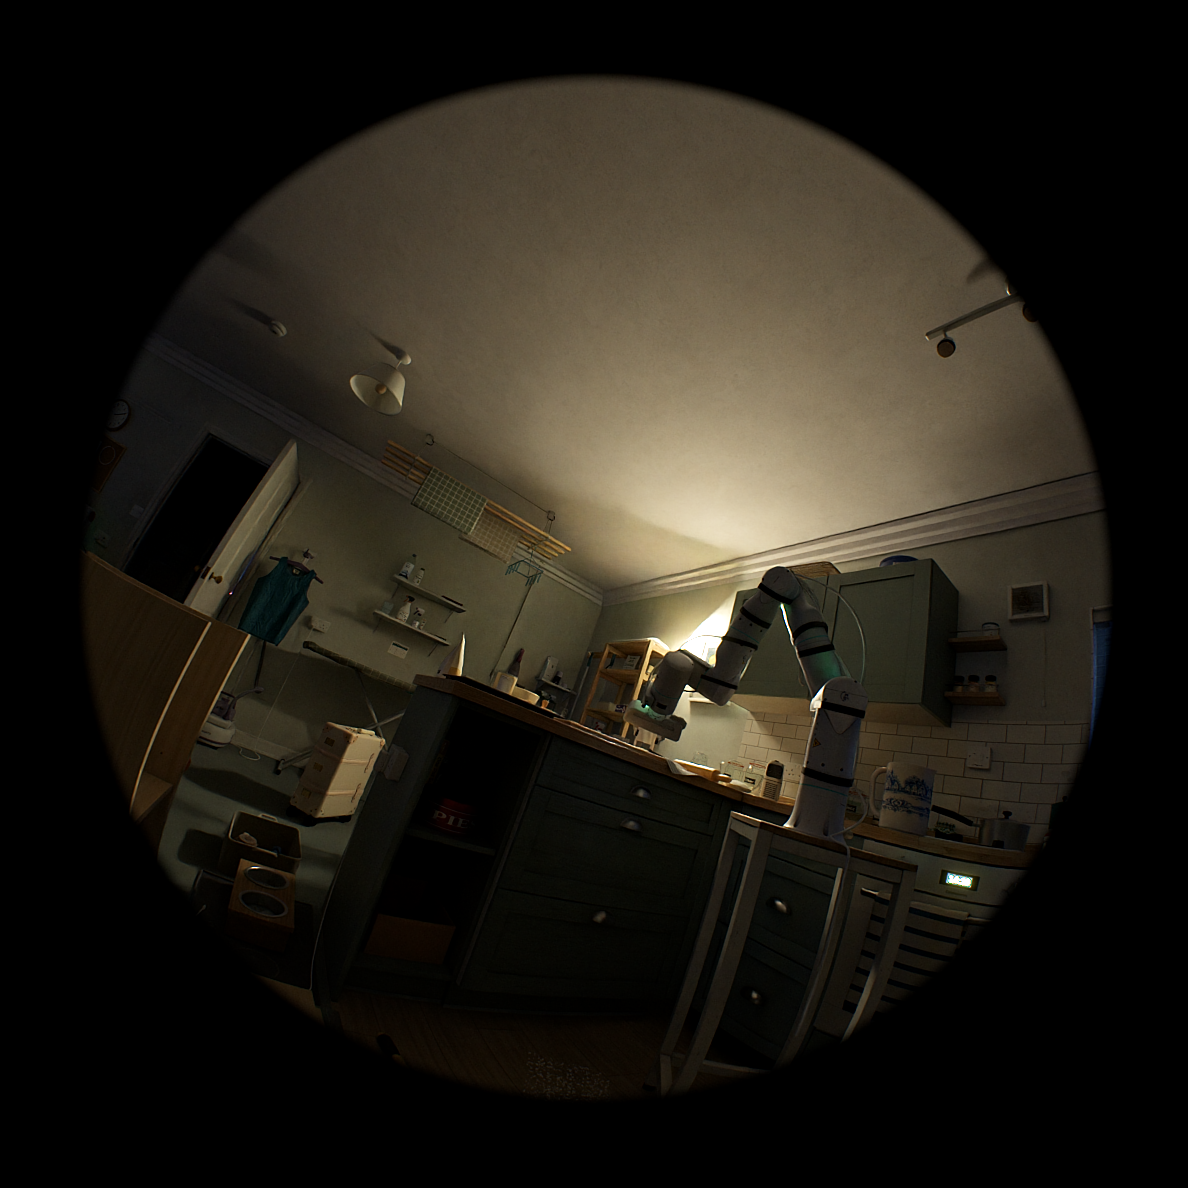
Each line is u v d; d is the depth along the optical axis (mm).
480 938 1168
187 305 2445
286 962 1005
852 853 912
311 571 3224
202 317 2545
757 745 2481
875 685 1769
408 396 2755
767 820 1596
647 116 1087
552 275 1704
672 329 1763
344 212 1646
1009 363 1333
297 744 3199
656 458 2535
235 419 3230
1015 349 1276
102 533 2607
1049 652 1514
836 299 1418
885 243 1189
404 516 3862
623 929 1413
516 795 1345
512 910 1228
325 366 2715
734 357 1784
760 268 1420
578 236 1522
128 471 2769
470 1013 1151
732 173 1174
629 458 2615
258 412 3310
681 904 1539
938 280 1214
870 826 1281
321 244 1831
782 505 2531
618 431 2436
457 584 4029
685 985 1087
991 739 1569
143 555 3921
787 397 1868
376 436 3349
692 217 1340
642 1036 1302
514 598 4298
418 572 3733
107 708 475
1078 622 1452
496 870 1262
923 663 1645
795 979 1222
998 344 1296
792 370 1741
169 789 725
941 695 1697
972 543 1981
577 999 1347
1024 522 1783
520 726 1365
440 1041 961
